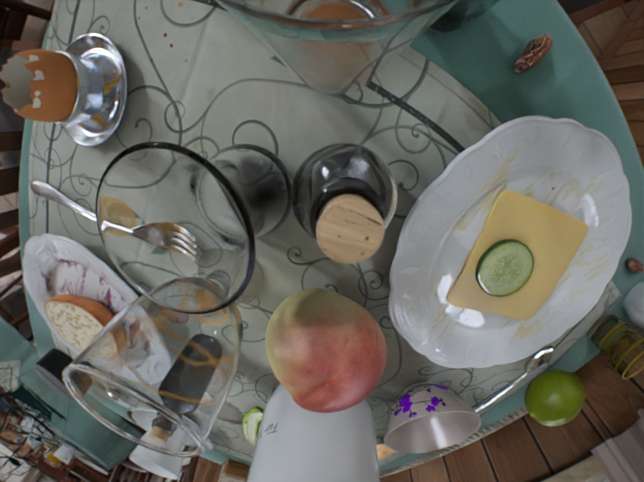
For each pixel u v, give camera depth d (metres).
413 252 0.142
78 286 0.192
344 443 0.149
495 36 0.099
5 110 0.347
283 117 0.129
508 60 0.104
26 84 0.083
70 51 0.102
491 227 0.140
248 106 0.127
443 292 0.167
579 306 0.154
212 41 0.110
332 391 0.121
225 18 0.104
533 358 0.203
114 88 0.117
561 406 0.170
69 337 0.198
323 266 0.170
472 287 0.160
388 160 0.136
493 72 0.108
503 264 0.146
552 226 0.135
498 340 0.179
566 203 0.130
